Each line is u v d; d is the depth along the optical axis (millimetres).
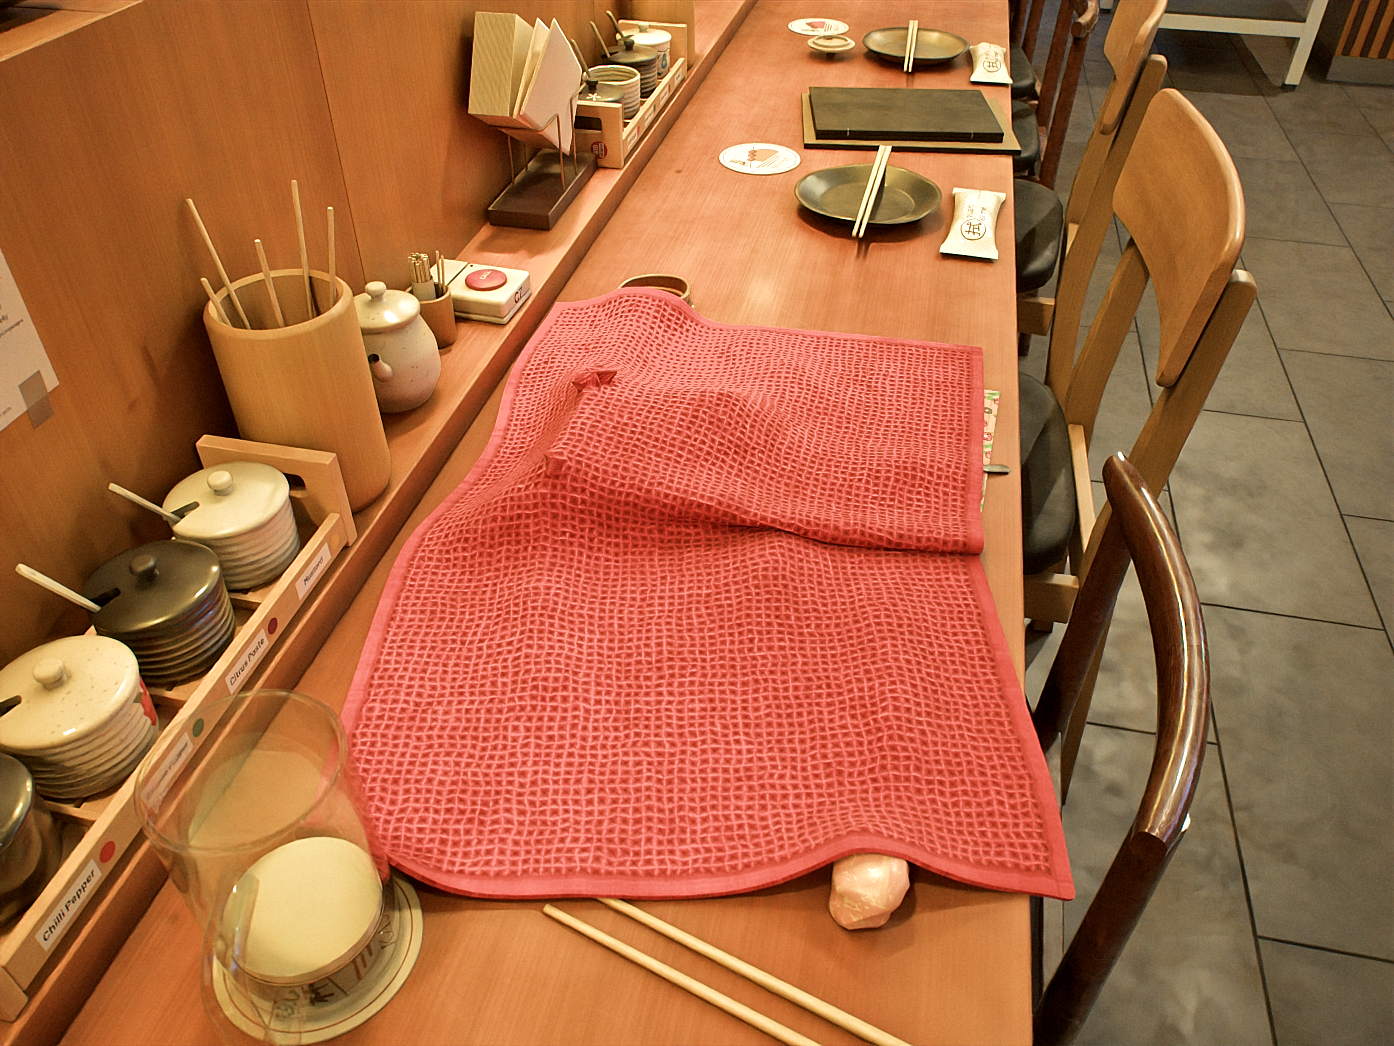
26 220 495
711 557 693
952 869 511
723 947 494
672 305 916
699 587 672
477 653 630
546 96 962
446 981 480
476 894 506
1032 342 2373
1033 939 826
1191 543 1848
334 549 646
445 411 783
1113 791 1449
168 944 492
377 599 670
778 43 1596
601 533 698
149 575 541
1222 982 1241
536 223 1018
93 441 559
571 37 1192
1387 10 3669
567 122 1054
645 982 480
